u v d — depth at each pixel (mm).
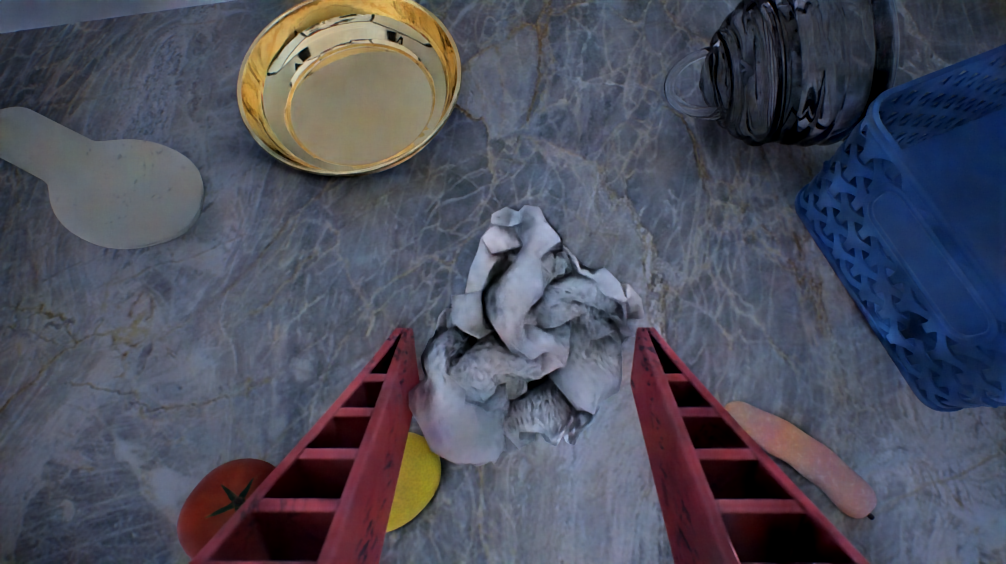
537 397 129
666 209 432
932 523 357
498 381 124
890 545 353
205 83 474
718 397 384
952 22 489
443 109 450
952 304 398
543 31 489
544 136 454
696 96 466
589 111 462
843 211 379
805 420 379
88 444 378
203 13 499
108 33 493
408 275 416
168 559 354
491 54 482
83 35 492
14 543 358
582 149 450
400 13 466
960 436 374
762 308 405
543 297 119
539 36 488
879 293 401
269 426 381
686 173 442
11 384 392
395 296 410
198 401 386
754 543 83
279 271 418
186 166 435
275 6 501
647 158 447
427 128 448
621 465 370
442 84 459
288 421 381
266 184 442
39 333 403
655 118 459
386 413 102
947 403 365
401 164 447
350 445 103
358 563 84
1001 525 356
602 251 421
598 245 422
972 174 432
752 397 384
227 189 441
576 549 354
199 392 389
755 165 444
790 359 392
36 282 416
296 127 457
